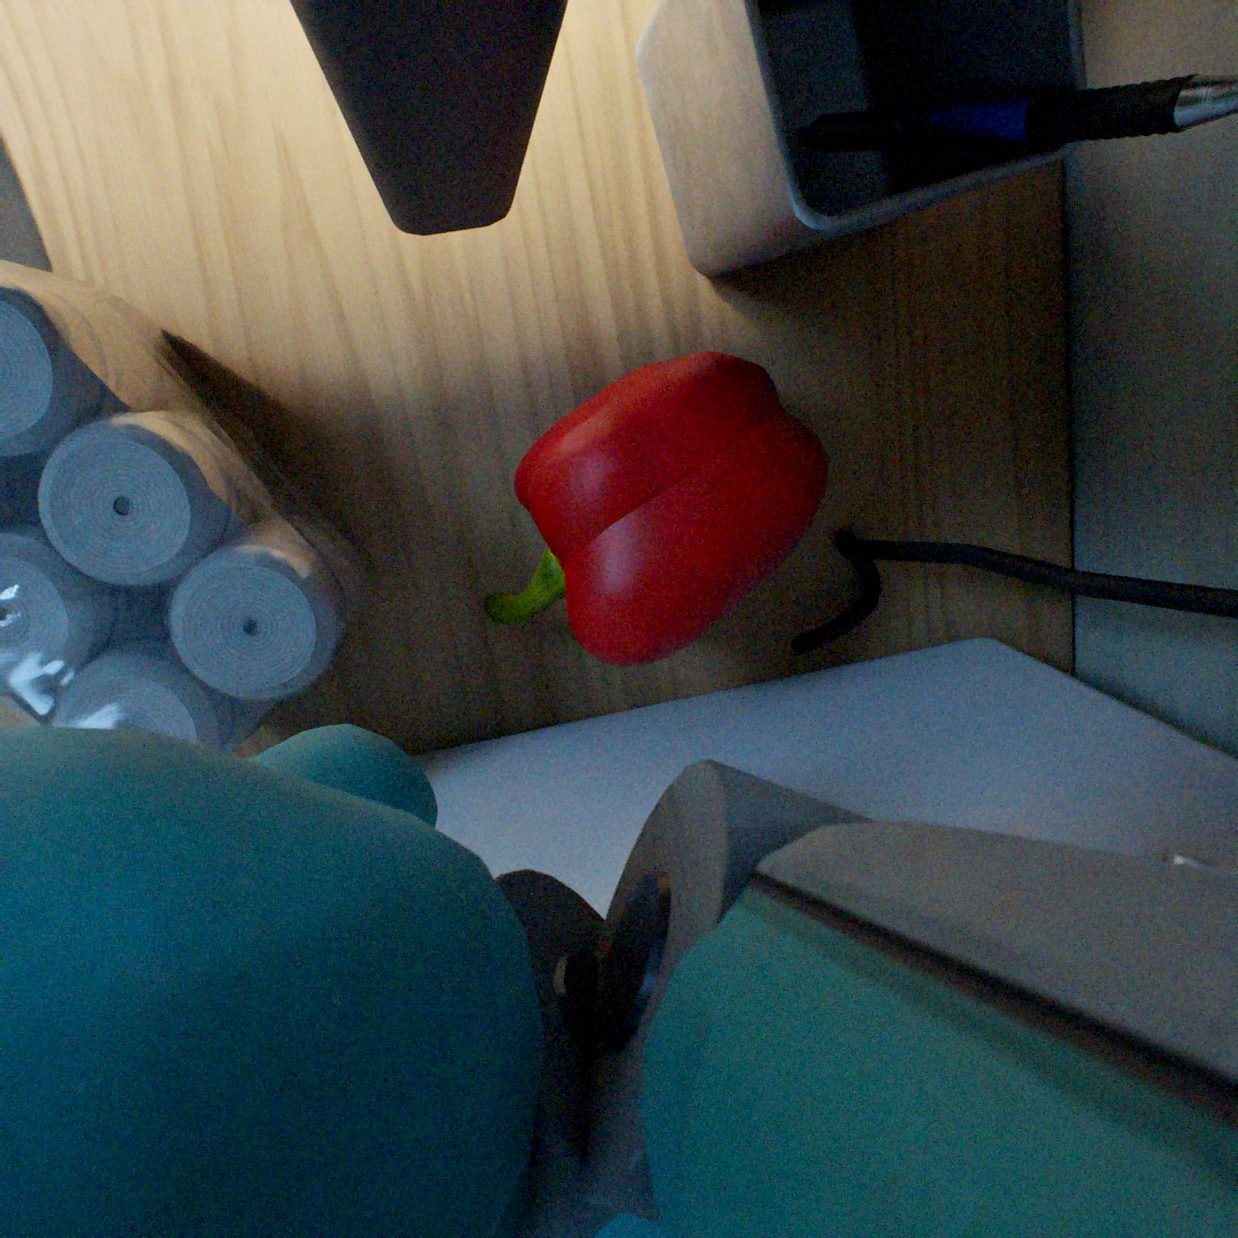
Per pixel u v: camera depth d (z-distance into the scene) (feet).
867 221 0.697
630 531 0.746
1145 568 0.960
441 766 0.939
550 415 0.928
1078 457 1.034
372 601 0.949
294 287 0.860
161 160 0.814
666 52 0.753
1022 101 0.640
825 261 0.931
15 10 0.772
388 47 0.236
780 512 0.761
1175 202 0.822
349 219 0.852
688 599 0.749
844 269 0.937
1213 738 0.908
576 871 0.703
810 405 0.968
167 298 0.844
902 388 0.980
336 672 0.963
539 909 0.174
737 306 0.929
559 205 0.877
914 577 1.041
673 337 0.927
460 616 0.968
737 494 0.748
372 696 0.976
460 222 0.523
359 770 0.368
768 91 0.592
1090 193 0.926
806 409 0.969
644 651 0.769
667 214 0.895
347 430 0.901
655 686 1.026
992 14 0.679
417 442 0.914
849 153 0.894
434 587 0.956
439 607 0.962
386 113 0.294
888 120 0.745
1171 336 0.859
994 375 0.992
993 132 0.664
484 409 0.916
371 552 0.936
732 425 0.754
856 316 0.951
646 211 0.891
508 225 0.875
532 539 0.959
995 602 1.065
